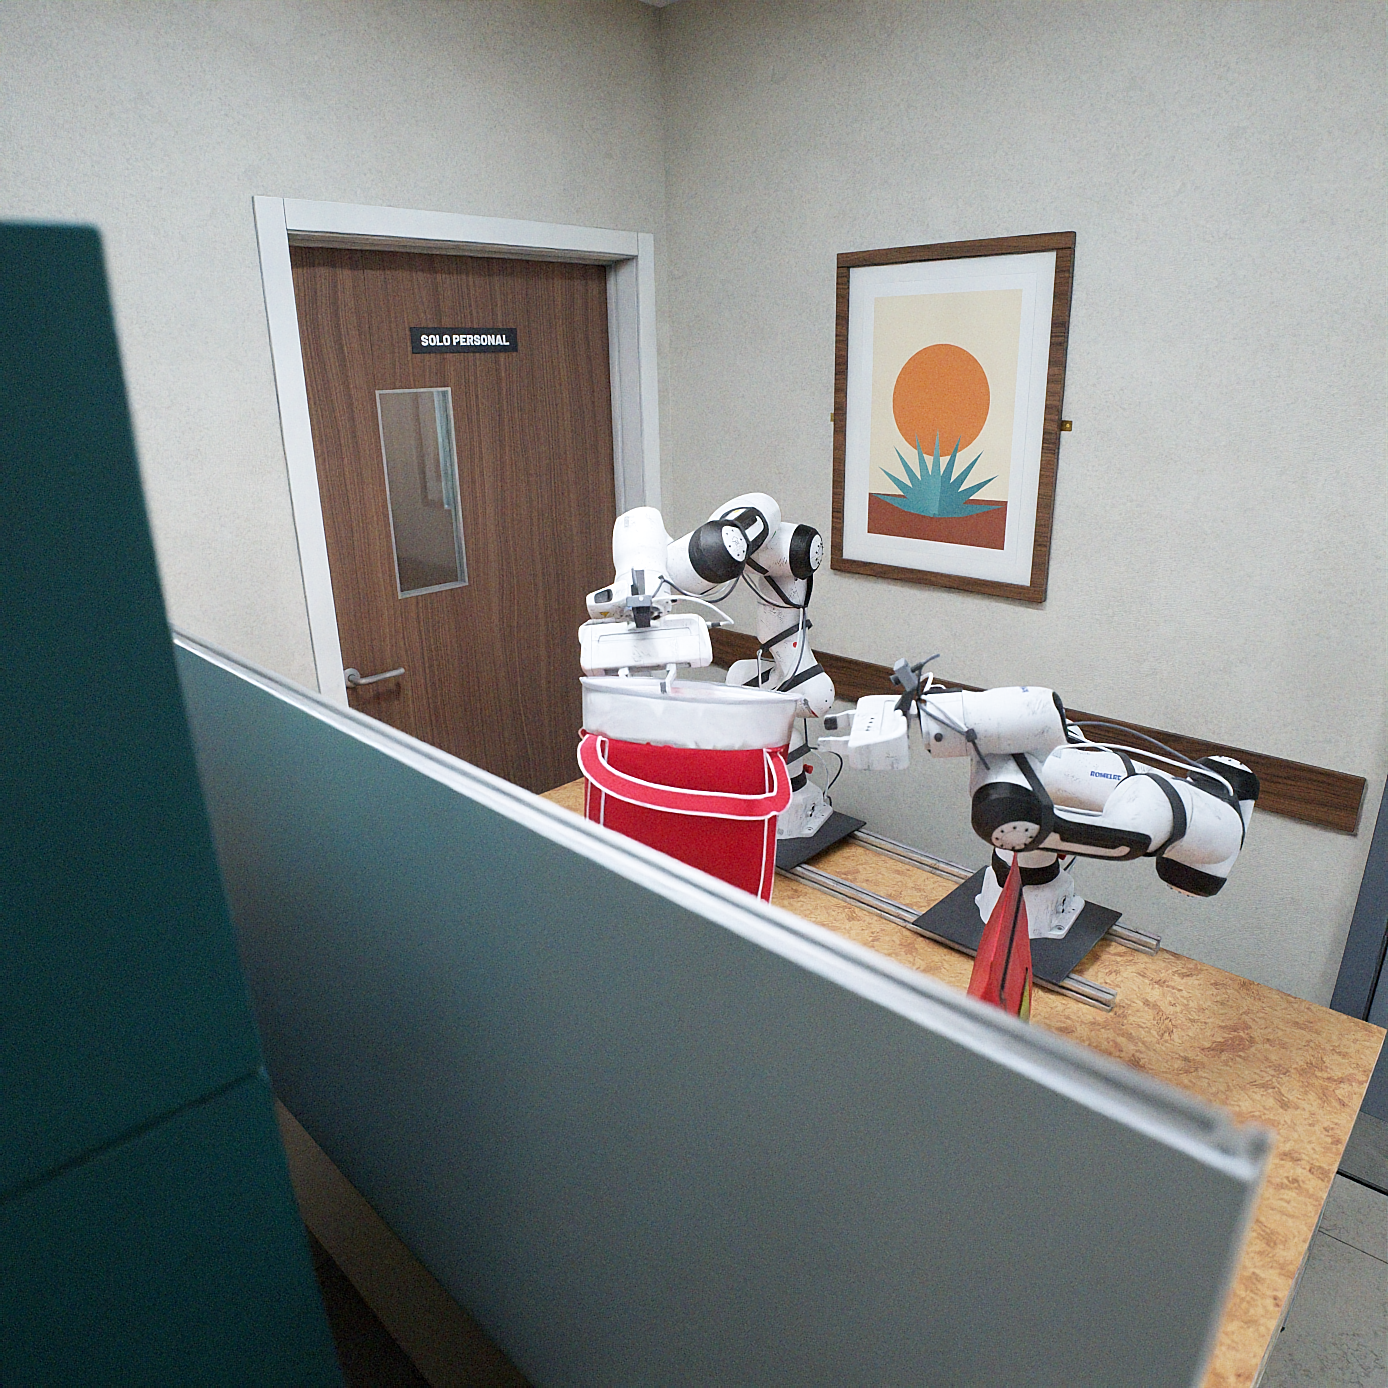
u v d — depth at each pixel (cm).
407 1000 97.1
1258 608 191.9
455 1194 102.0
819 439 258.2
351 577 241.5
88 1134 50.9
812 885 199.0
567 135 246.4
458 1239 105.2
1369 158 159.6
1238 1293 107.3
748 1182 63.4
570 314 273.0
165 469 194.0
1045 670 228.8
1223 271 180.9
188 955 53.3
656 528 151.4
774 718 134.3
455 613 266.5
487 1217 97.3
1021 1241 48.0
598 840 70.0
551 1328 93.5
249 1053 57.3
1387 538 172.8
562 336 272.7
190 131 182.9
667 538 157.6
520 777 296.1
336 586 239.0
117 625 47.2
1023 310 209.5
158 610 48.5
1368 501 173.5
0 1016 46.5
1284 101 166.1
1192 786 137.5
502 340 258.4
